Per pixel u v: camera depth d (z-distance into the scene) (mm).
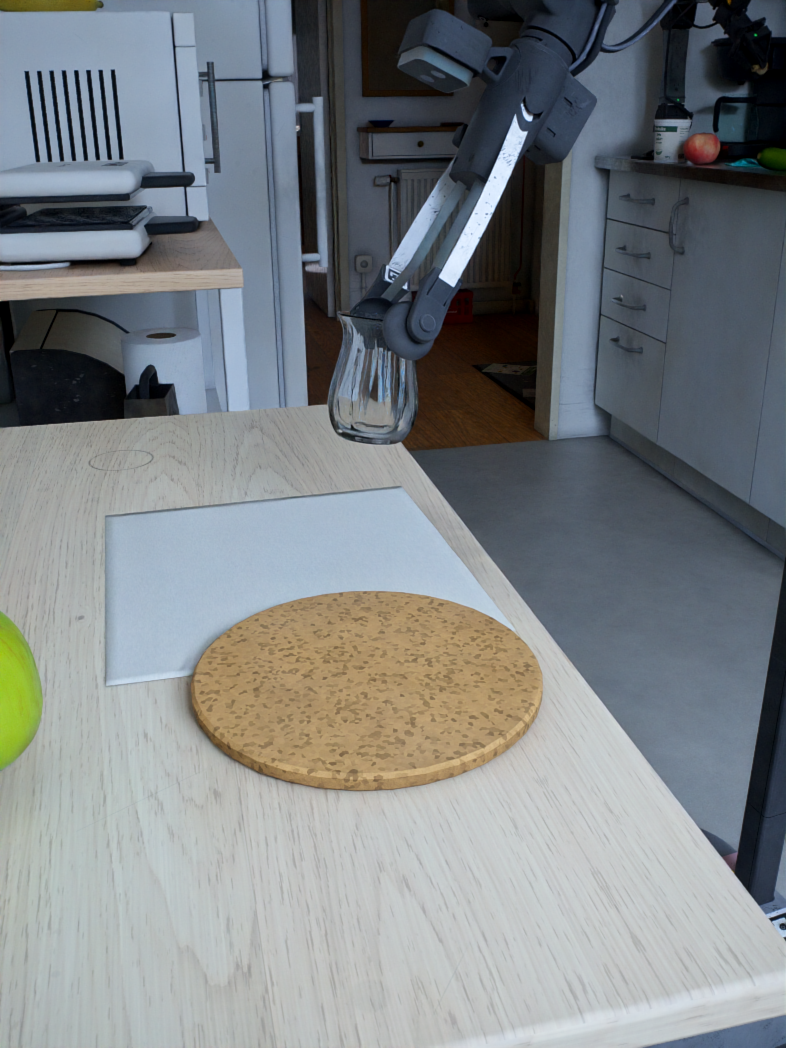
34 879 409
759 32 2400
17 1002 351
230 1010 349
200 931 383
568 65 685
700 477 2822
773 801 1120
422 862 418
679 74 2760
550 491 2914
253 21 1900
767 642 2083
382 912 392
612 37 2914
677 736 1778
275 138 1990
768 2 2975
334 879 409
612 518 2719
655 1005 350
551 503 2827
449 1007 349
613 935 379
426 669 542
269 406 2195
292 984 359
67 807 452
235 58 1917
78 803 455
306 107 2014
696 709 1856
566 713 520
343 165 4936
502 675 536
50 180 1070
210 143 1966
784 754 1097
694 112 3054
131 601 641
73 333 1682
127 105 1352
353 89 4823
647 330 2909
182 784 468
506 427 3497
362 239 5106
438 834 434
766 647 2064
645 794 458
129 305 2048
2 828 439
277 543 725
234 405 1153
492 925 385
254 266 2075
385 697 516
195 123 1380
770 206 2260
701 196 2544
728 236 2442
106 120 1353
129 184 1083
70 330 1697
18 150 1343
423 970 365
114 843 430
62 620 619
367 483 841
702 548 2529
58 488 836
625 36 2922
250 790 463
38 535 744
